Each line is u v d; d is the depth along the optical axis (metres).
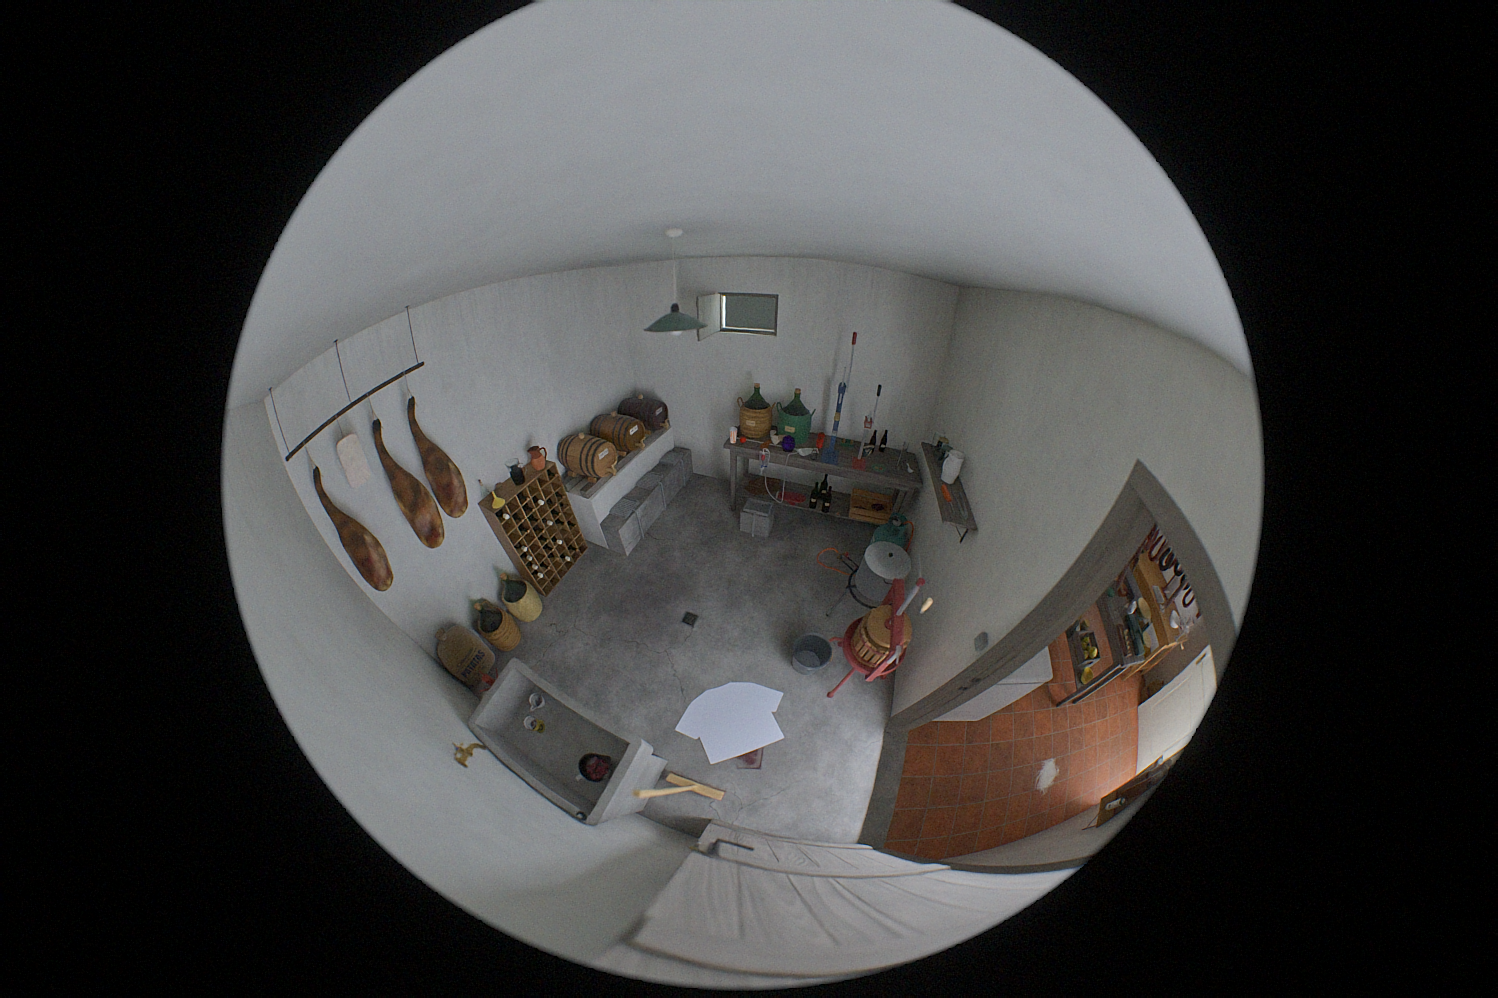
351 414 0.752
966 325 1.808
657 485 3.159
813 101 0.148
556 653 1.921
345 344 0.589
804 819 1.049
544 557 2.292
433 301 1.093
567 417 2.630
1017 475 1.077
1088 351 0.573
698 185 0.461
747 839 0.754
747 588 2.581
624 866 0.357
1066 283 0.468
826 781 1.264
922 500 2.500
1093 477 0.569
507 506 1.972
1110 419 0.490
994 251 0.545
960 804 0.879
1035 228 0.268
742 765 1.389
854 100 0.132
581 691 1.707
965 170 0.204
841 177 0.369
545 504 2.247
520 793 0.518
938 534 1.952
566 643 2.009
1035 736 1.079
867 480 2.652
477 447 1.764
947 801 0.938
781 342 2.737
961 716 1.356
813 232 0.983
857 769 1.308
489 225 0.390
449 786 0.248
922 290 2.049
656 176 0.384
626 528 2.728
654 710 1.676
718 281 2.573
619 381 3.238
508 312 1.702
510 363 1.878
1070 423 0.712
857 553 2.898
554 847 0.293
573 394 2.633
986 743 1.216
